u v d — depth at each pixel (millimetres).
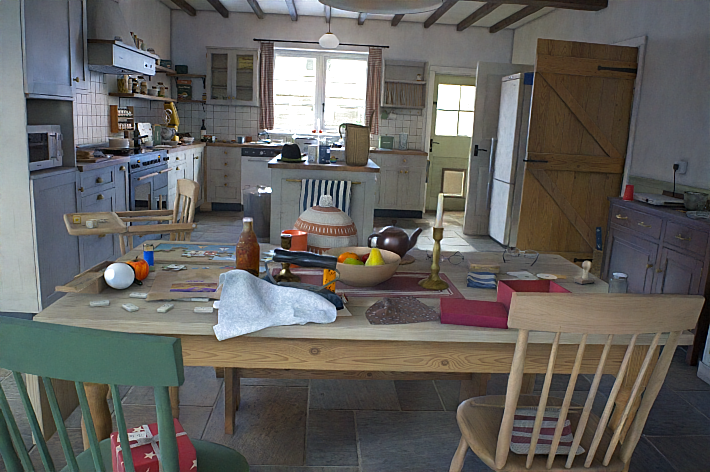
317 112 7949
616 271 3938
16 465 1017
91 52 4197
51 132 3264
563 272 2007
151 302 1472
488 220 6587
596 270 4409
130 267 1563
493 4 5923
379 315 1457
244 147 7277
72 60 3322
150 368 831
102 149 4434
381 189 7443
